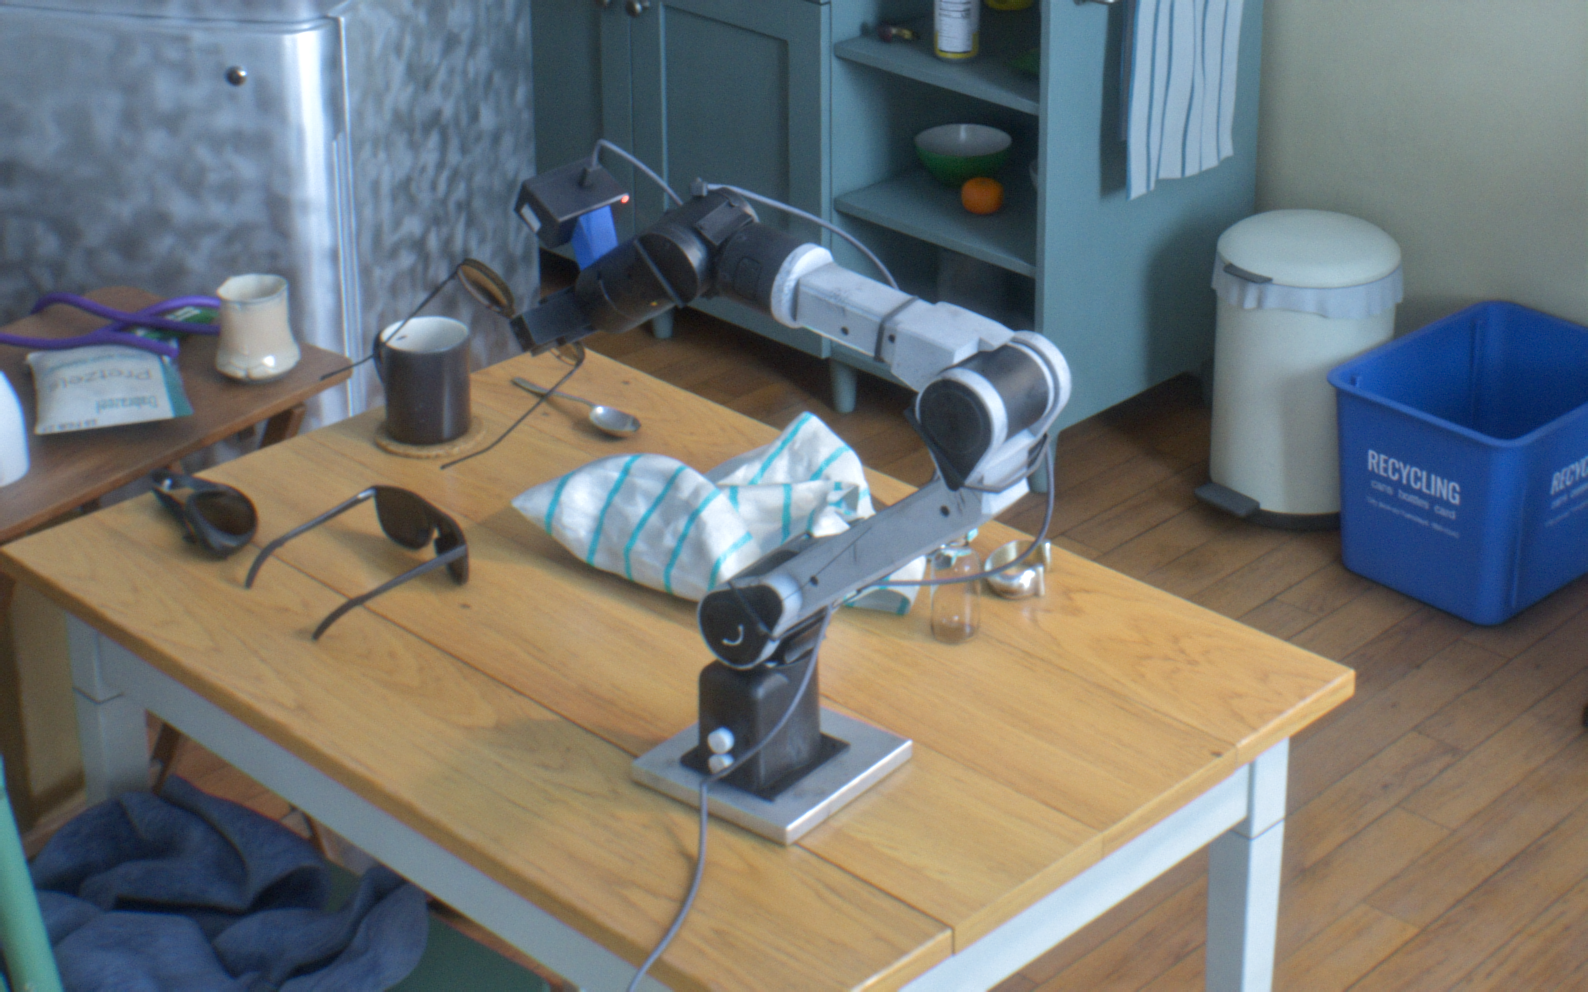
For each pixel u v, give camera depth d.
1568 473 3.792
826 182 4.242
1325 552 3.971
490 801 2.013
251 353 2.848
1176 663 2.227
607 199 2.062
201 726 2.271
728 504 2.305
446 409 2.547
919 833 1.990
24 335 2.966
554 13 4.581
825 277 1.917
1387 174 4.222
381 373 2.609
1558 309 4.072
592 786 2.036
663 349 4.590
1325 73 4.258
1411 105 4.167
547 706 2.141
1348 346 3.961
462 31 3.704
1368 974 3.033
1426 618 3.794
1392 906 3.156
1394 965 3.049
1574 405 4.043
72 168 3.371
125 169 3.359
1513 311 4.094
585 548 2.338
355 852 3.204
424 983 2.256
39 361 2.829
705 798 1.983
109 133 3.348
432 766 2.054
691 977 1.825
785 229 4.322
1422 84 4.147
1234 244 4.008
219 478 2.490
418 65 3.580
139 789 2.422
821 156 4.222
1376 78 4.199
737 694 1.991
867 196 4.266
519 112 3.916
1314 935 3.100
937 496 1.880
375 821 2.122
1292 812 3.336
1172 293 4.245
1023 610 2.303
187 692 2.274
